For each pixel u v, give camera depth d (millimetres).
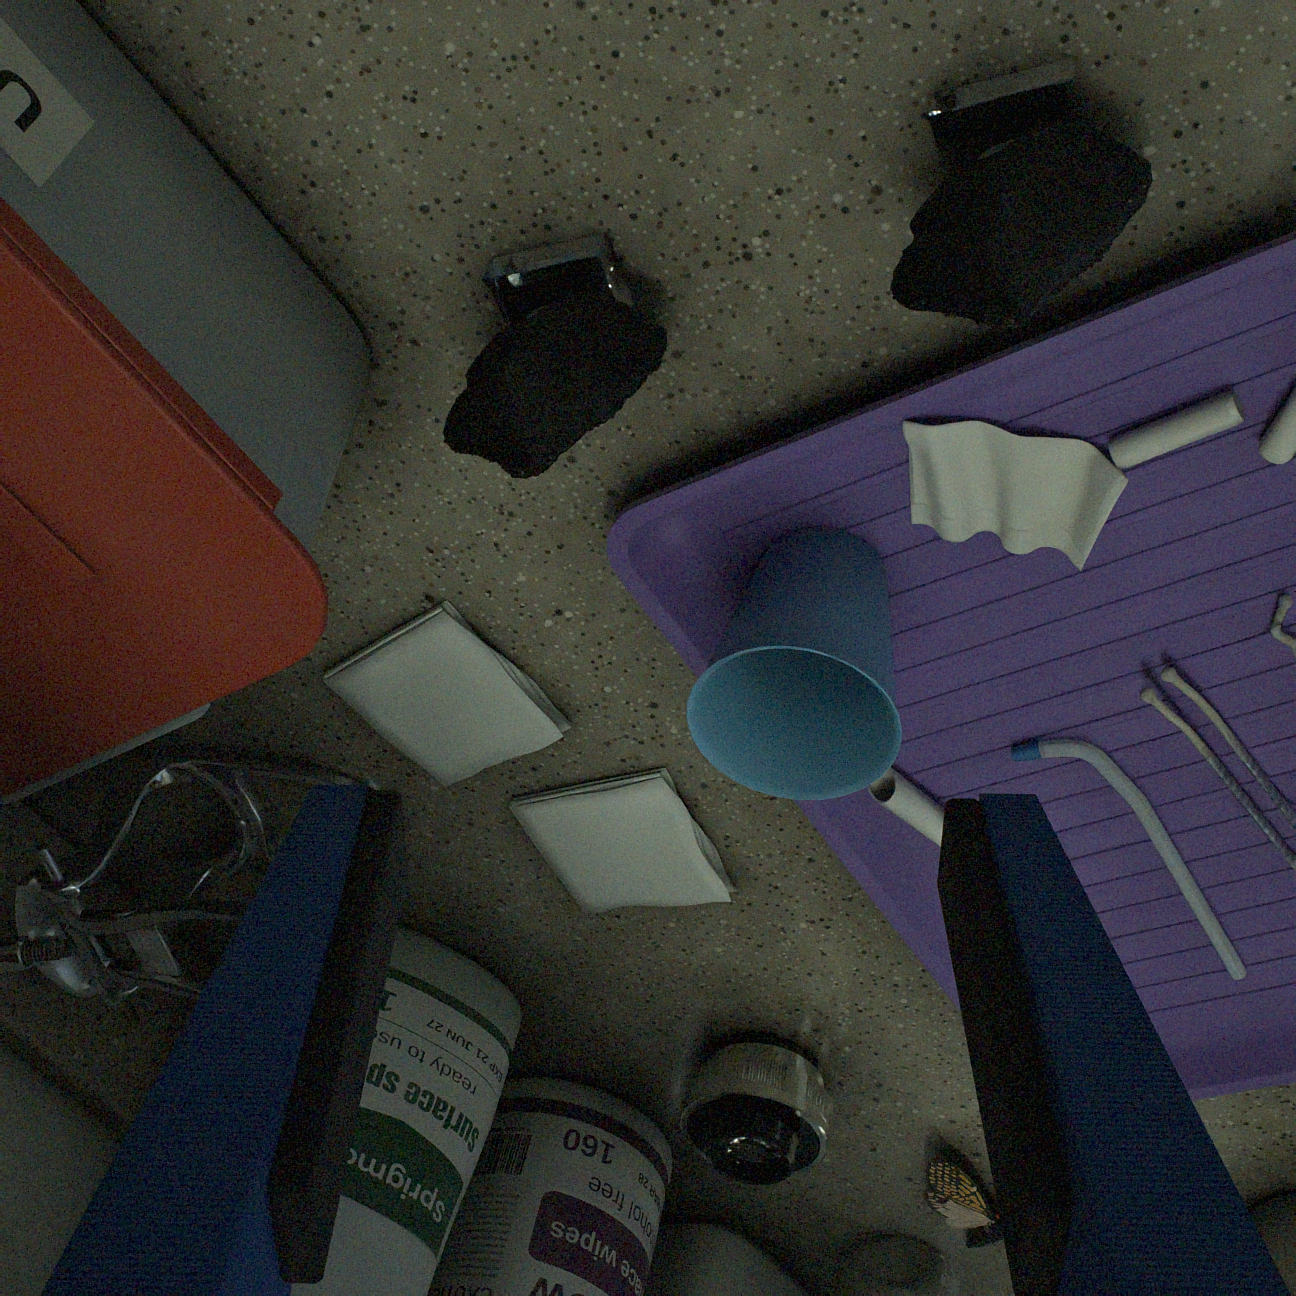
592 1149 835
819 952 758
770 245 538
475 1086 776
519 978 813
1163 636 603
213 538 498
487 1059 787
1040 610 606
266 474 514
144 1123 84
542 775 718
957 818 108
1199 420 534
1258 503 560
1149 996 729
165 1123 84
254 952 96
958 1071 794
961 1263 900
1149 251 514
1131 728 634
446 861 767
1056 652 617
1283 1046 719
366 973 99
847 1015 783
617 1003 811
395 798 110
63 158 492
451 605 664
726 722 589
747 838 718
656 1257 911
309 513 529
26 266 449
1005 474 563
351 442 622
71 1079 775
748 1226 918
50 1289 75
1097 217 450
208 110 545
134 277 499
